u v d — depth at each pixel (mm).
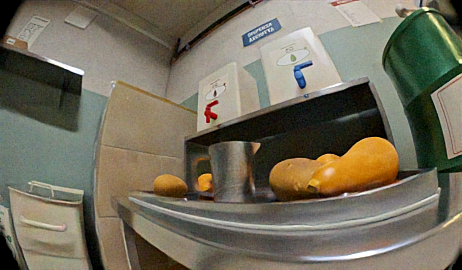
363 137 453
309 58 396
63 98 614
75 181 629
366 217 76
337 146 512
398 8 149
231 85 567
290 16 763
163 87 1506
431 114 109
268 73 477
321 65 370
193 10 1394
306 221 104
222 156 248
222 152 249
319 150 554
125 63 1134
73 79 567
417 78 128
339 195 99
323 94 348
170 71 1612
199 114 645
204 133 584
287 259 63
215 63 1090
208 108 545
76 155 679
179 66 1487
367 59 464
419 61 110
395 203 63
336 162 117
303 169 159
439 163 89
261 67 817
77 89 666
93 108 848
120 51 1084
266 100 753
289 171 173
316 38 390
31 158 332
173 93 1398
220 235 113
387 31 381
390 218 60
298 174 159
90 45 793
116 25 1017
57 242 174
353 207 84
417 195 51
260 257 72
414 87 143
